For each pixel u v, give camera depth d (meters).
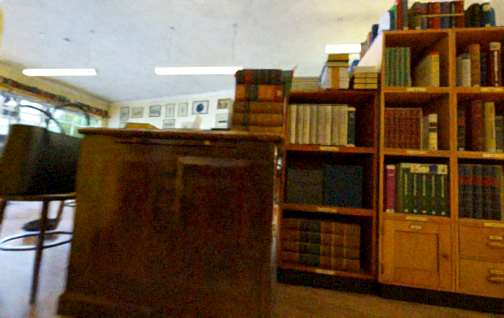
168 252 0.793
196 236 0.776
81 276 0.835
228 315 0.742
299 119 1.254
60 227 1.999
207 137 0.796
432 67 1.148
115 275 0.807
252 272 0.743
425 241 1.072
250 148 0.783
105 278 0.815
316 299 1.047
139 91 7.635
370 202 1.169
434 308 1.035
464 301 1.044
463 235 1.044
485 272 1.017
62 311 0.820
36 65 6.143
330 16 3.649
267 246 0.743
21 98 6.674
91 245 0.833
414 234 1.081
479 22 1.134
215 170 0.787
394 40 1.233
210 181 0.786
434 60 1.146
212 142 0.805
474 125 1.100
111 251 0.818
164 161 0.827
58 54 5.460
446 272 1.040
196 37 4.434
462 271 1.031
